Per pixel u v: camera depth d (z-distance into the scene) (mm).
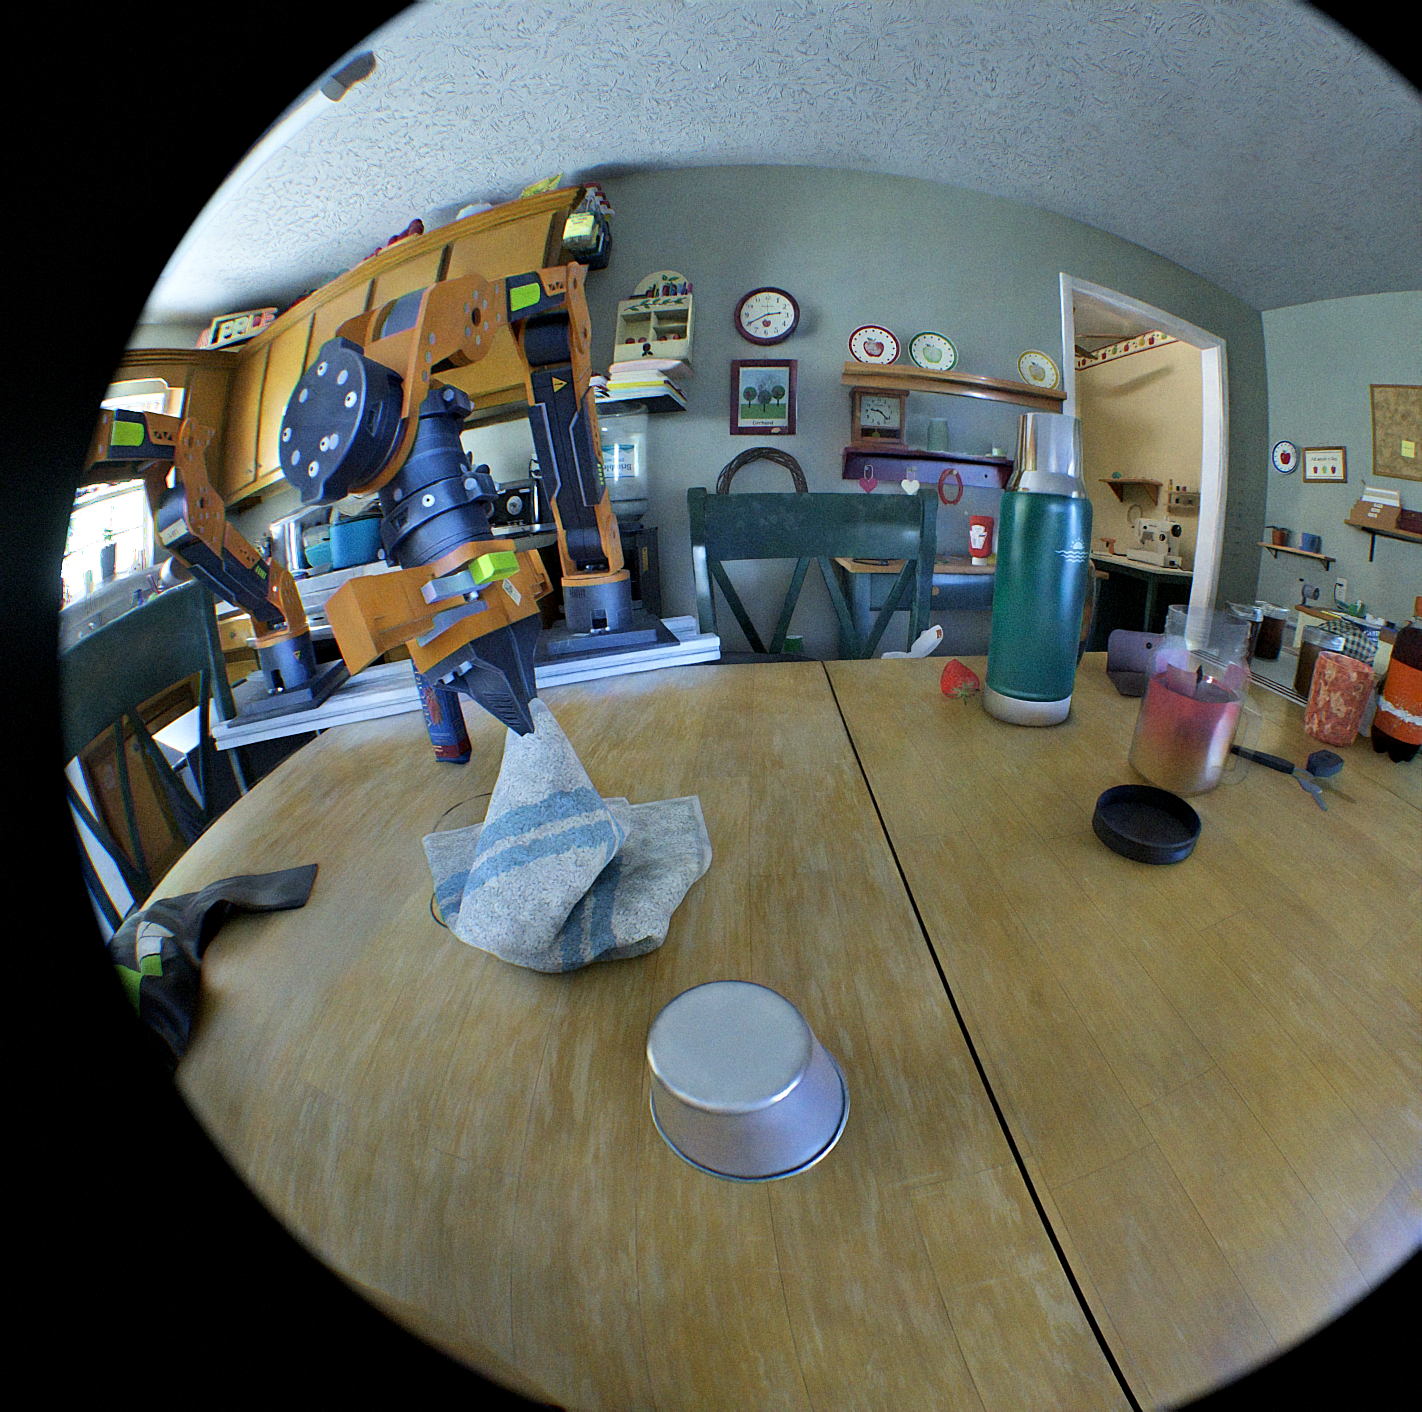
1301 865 236
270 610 300
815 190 1353
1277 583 2184
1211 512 2161
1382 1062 83
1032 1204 91
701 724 455
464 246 901
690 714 476
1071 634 439
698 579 891
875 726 464
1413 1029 87
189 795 189
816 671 609
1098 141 921
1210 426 2040
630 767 372
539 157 858
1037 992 187
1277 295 1522
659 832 290
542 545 1333
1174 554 2676
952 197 1437
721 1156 102
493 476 1498
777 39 553
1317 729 414
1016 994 188
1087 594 560
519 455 1500
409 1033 115
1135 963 195
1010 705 466
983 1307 53
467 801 296
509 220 923
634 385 1272
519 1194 71
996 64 636
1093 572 563
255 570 240
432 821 264
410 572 156
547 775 221
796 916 237
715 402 1603
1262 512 2190
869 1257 77
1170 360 2538
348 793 266
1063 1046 157
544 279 240
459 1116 91
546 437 417
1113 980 187
